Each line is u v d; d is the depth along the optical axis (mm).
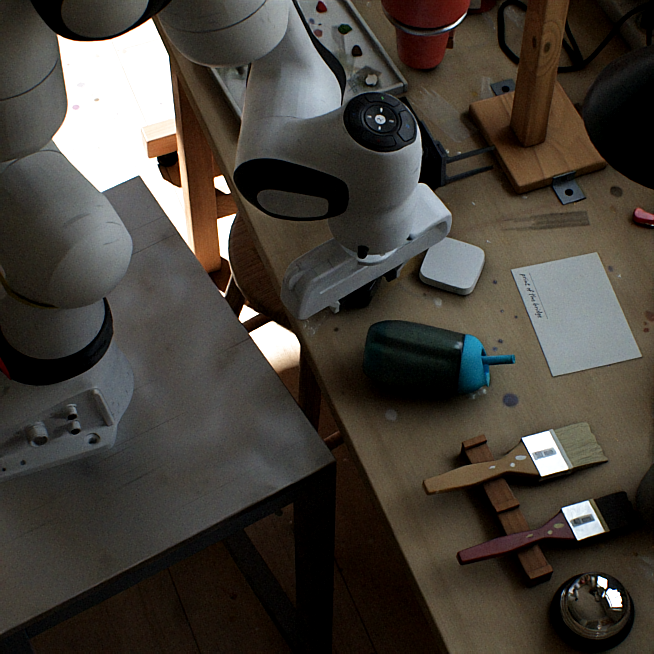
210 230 2598
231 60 1315
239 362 1741
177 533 1623
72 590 1584
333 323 1725
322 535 1806
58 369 1582
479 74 1936
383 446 1640
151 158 2793
